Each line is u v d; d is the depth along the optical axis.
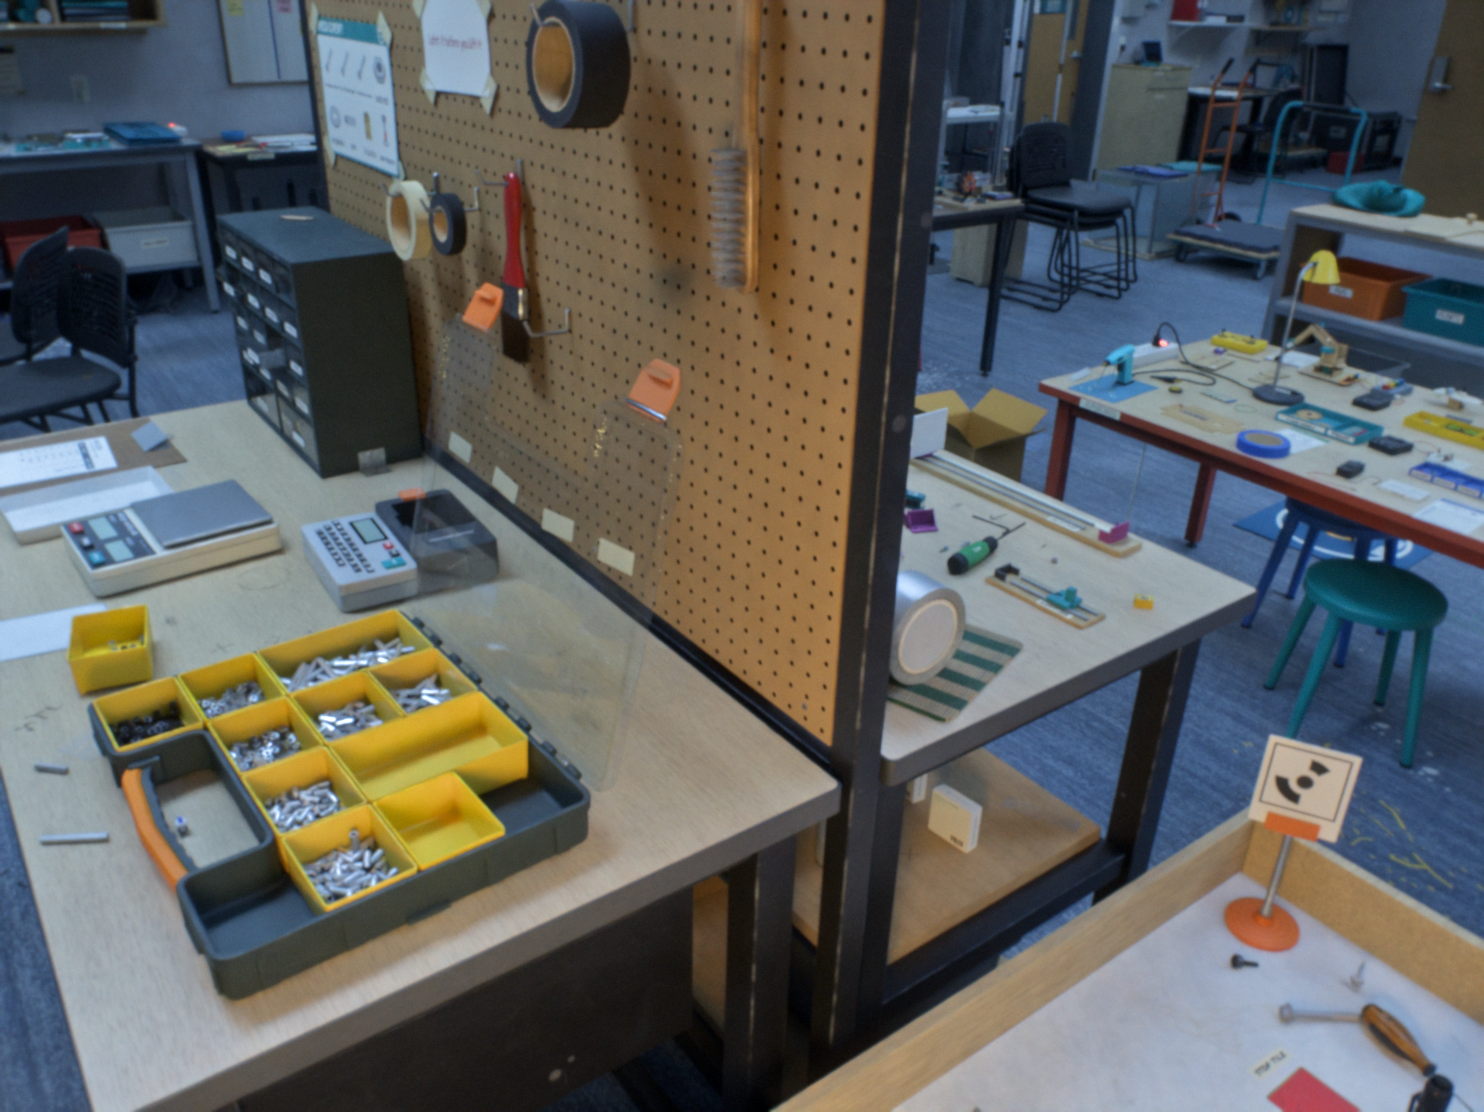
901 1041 1.195
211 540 1.451
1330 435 2.681
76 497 1.639
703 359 1.152
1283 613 3.297
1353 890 1.443
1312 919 1.497
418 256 1.559
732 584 1.212
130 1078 0.800
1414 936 1.391
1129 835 1.656
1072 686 1.298
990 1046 1.308
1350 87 11.752
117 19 5.253
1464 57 7.979
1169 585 1.495
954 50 8.327
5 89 5.358
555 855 1.015
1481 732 2.794
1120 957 1.432
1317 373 3.102
